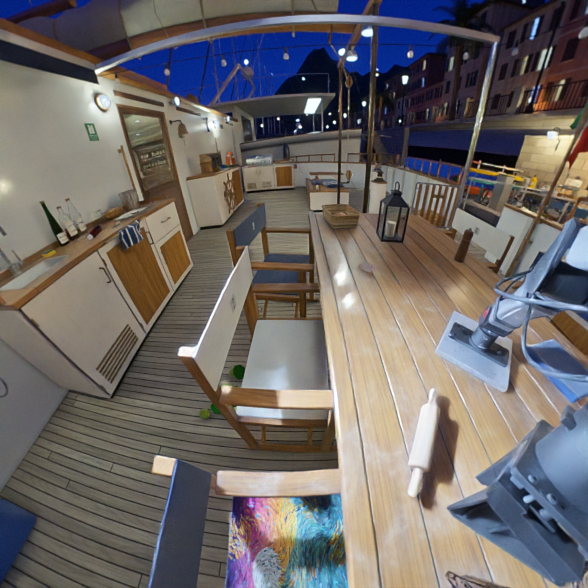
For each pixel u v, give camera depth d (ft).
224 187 11.658
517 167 17.956
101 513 2.119
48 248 3.486
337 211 4.694
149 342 5.169
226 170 11.606
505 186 12.760
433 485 0.932
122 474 2.637
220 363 1.866
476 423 1.167
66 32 3.732
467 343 1.643
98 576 1.519
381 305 2.283
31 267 2.937
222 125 14.414
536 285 0.693
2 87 2.048
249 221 3.953
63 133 3.433
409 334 1.922
